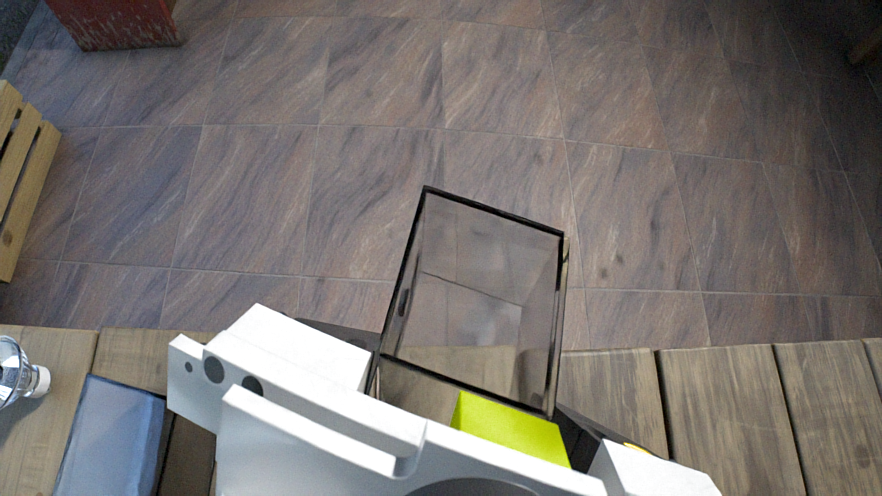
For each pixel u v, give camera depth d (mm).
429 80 1387
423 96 1362
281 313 132
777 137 1367
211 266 1147
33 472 276
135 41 1405
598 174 1279
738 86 1446
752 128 1376
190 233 1181
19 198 1137
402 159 1277
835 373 311
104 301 1102
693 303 1136
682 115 1380
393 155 1281
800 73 1494
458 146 1298
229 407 85
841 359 315
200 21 1485
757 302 1140
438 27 1477
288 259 1160
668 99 1403
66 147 1284
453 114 1340
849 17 1651
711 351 318
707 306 1133
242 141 1293
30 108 1160
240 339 104
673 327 1111
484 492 75
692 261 1183
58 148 1282
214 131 1306
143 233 1178
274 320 120
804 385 307
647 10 1568
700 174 1294
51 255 1146
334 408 94
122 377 304
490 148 1299
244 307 1110
